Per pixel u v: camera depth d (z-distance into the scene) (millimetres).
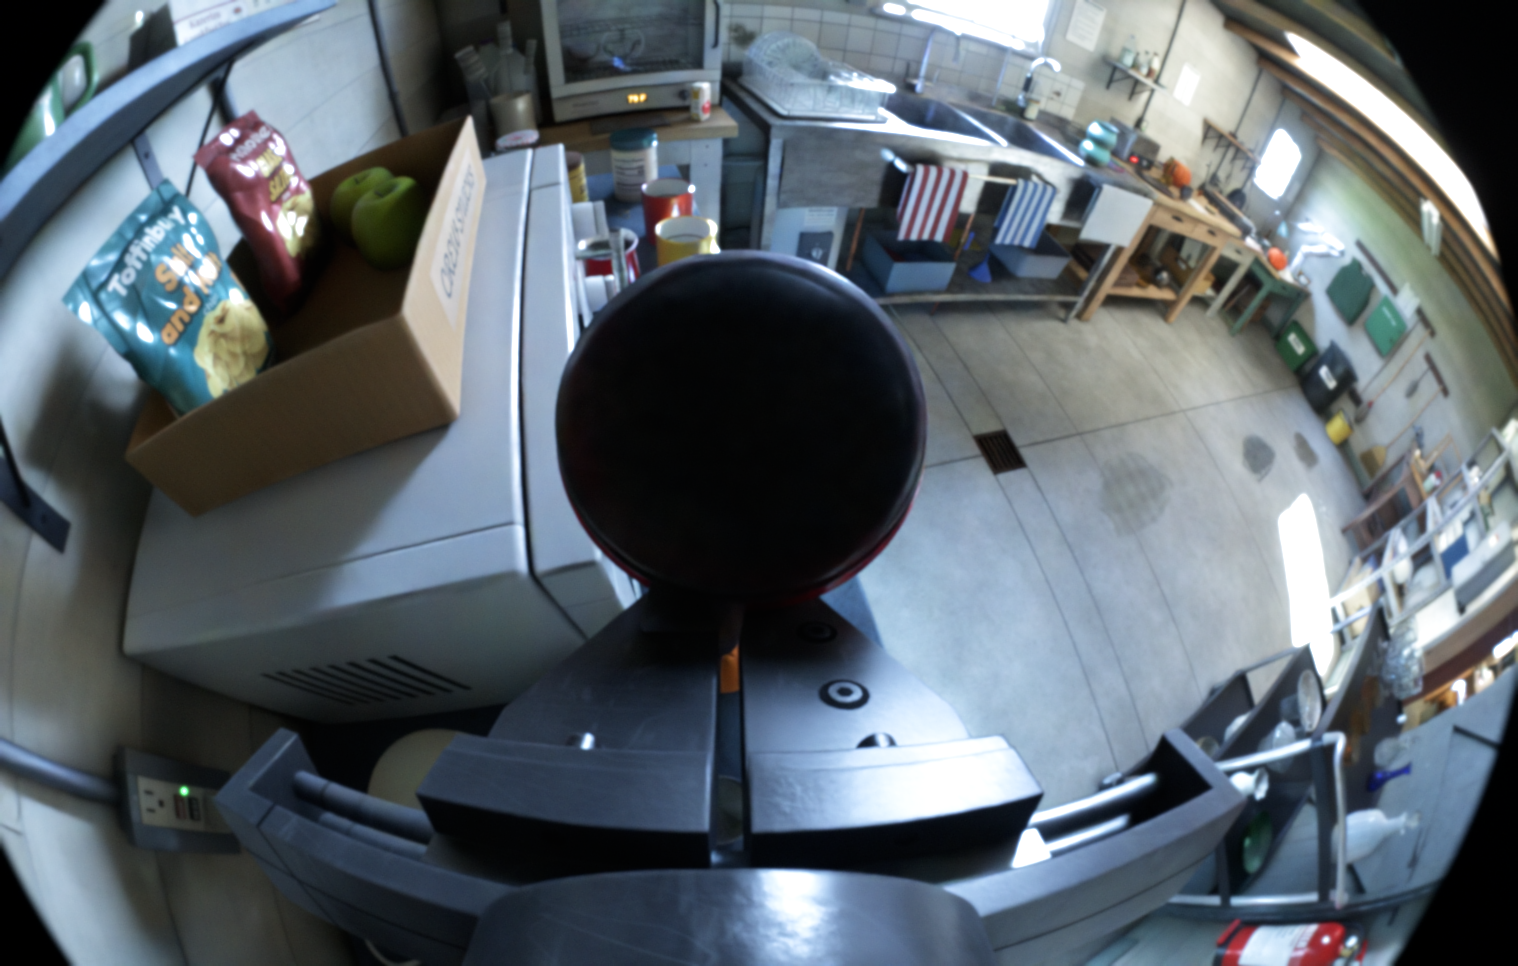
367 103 582
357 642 202
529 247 300
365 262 292
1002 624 1386
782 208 1331
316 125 433
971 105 1492
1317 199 1561
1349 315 1690
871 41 1281
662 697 77
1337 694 440
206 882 145
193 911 112
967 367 1911
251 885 193
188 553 175
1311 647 808
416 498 202
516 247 297
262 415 163
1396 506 1342
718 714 93
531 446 220
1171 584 1462
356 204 244
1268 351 2575
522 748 55
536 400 233
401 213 251
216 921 129
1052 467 1688
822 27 1218
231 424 156
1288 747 473
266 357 217
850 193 1322
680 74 1004
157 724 172
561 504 206
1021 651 1344
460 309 248
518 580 190
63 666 87
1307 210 1752
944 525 1544
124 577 174
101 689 122
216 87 182
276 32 151
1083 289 1953
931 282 1788
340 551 186
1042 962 848
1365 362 1664
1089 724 1223
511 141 706
